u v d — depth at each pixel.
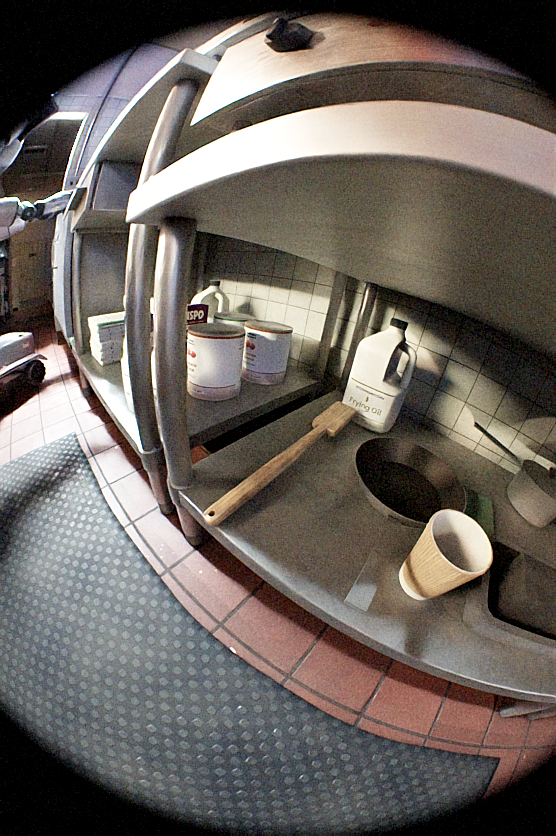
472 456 0.650
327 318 0.781
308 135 0.060
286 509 0.381
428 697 0.237
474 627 0.210
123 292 0.828
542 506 0.388
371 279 0.558
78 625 0.225
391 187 0.077
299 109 0.102
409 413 0.813
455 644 0.205
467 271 0.170
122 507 0.492
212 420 0.548
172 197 0.117
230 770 0.099
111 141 0.161
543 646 0.141
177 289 0.216
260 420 0.962
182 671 0.242
